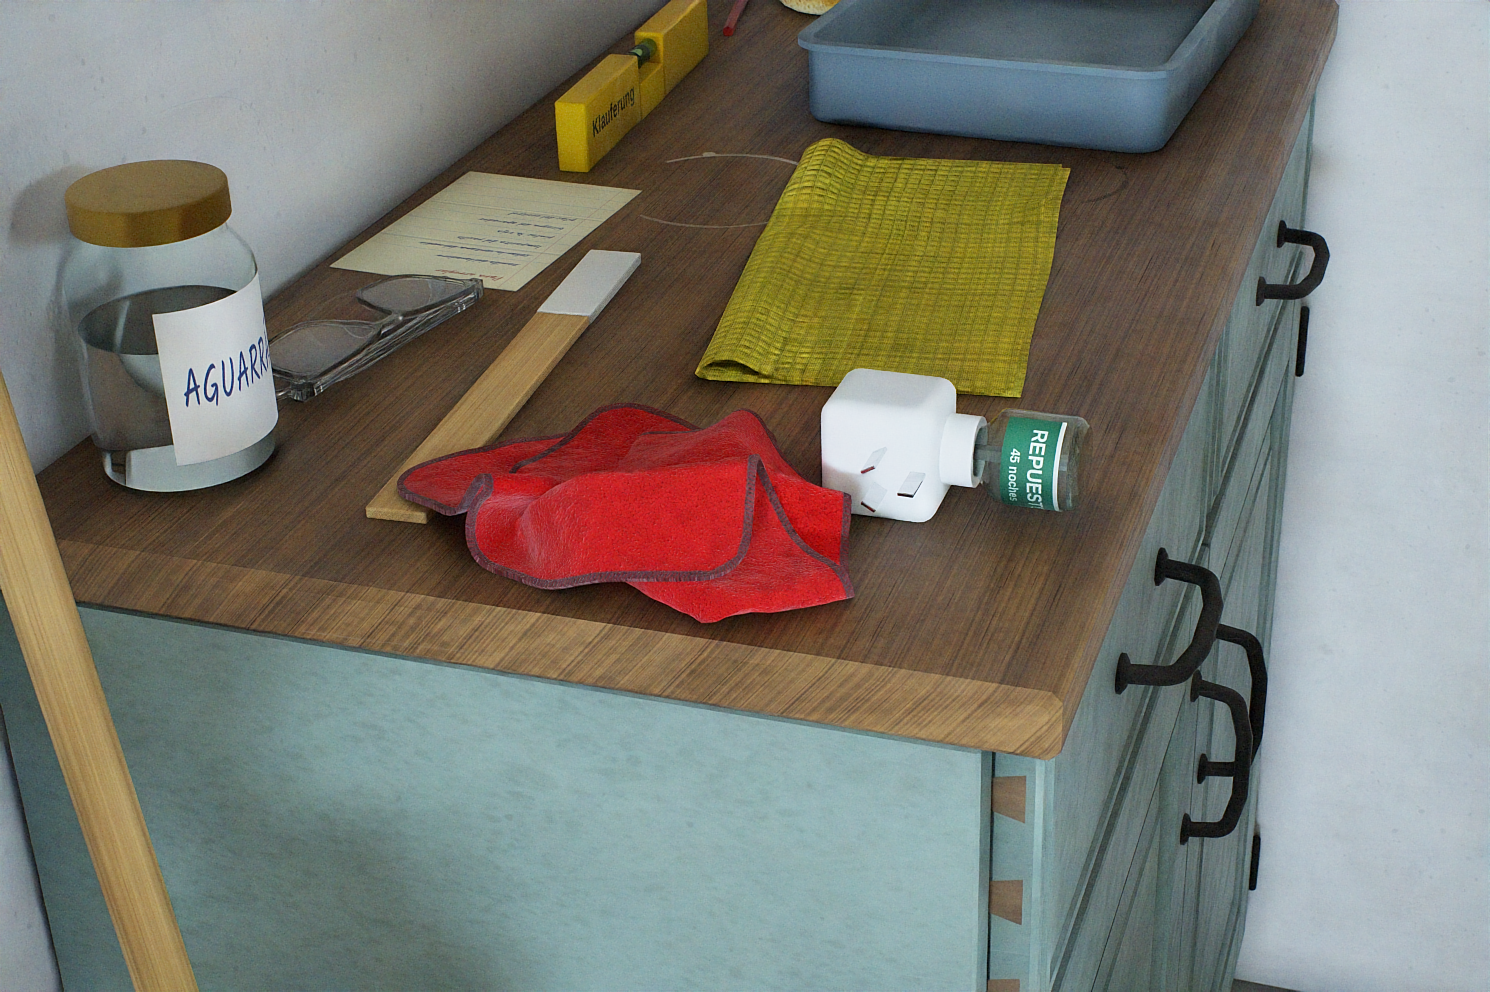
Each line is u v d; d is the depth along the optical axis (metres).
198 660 0.880
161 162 0.901
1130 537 0.866
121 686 0.900
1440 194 1.562
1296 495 1.701
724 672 0.795
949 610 0.809
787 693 0.790
